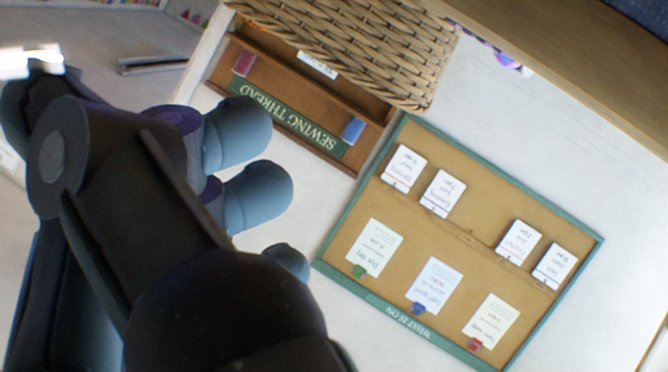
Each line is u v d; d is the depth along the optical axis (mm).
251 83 2650
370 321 2802
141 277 87
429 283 2707
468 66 2509
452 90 2540
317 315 84
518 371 2738
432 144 2586
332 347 80
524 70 868
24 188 2965
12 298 2291
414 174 2602
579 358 2679
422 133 2583
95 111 100
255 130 164
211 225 91
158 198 95
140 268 87
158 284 82
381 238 2701
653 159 2455
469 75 2516
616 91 140
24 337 101
